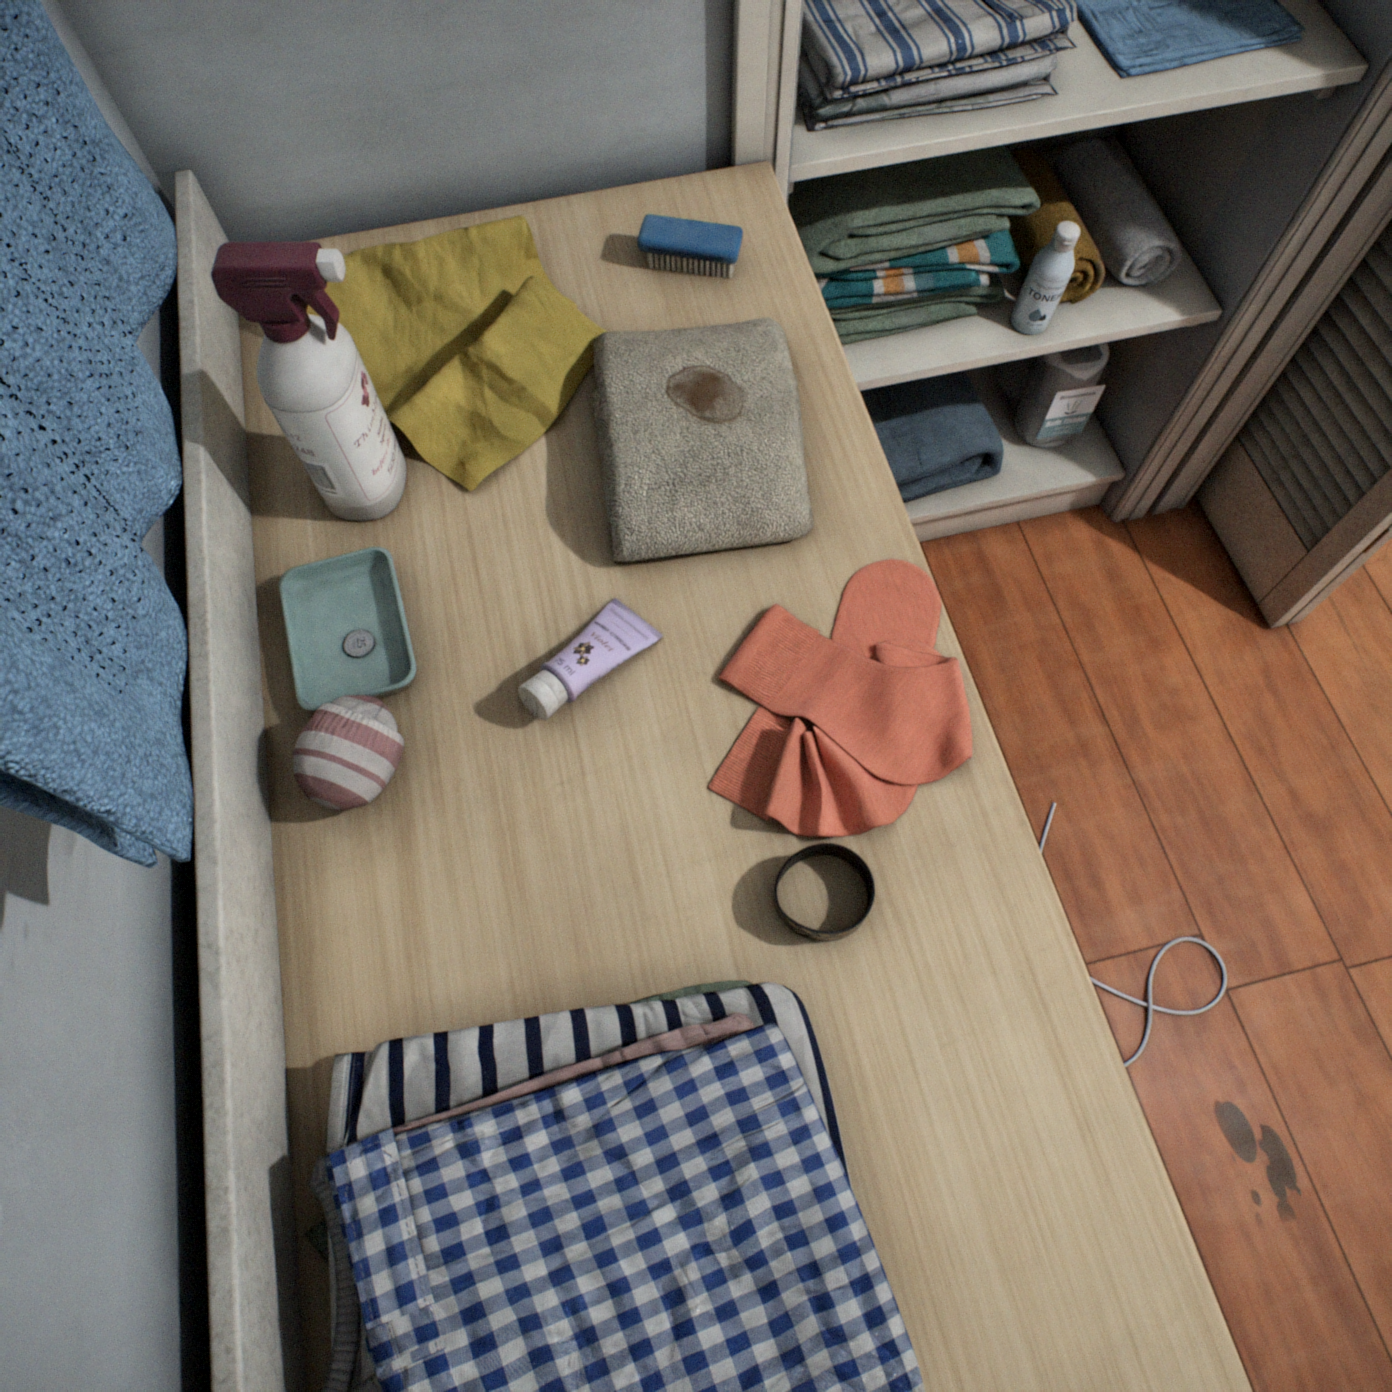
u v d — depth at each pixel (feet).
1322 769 5.569
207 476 2.495
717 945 2.277
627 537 2.619
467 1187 1.855
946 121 3.623
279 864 2.364
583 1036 2.063
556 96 3.070
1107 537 6.215
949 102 3.624
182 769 1.365
